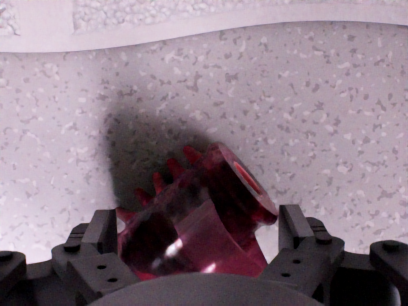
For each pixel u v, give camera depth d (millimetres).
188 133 260
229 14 248
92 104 257
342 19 250
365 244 269
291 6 248
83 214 264
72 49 249
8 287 180
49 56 254
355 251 269
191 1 247
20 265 187
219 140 261
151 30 249
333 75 258
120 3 247
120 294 110
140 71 256
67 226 264
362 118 261
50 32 248
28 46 248
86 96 257
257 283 111
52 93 256
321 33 255
